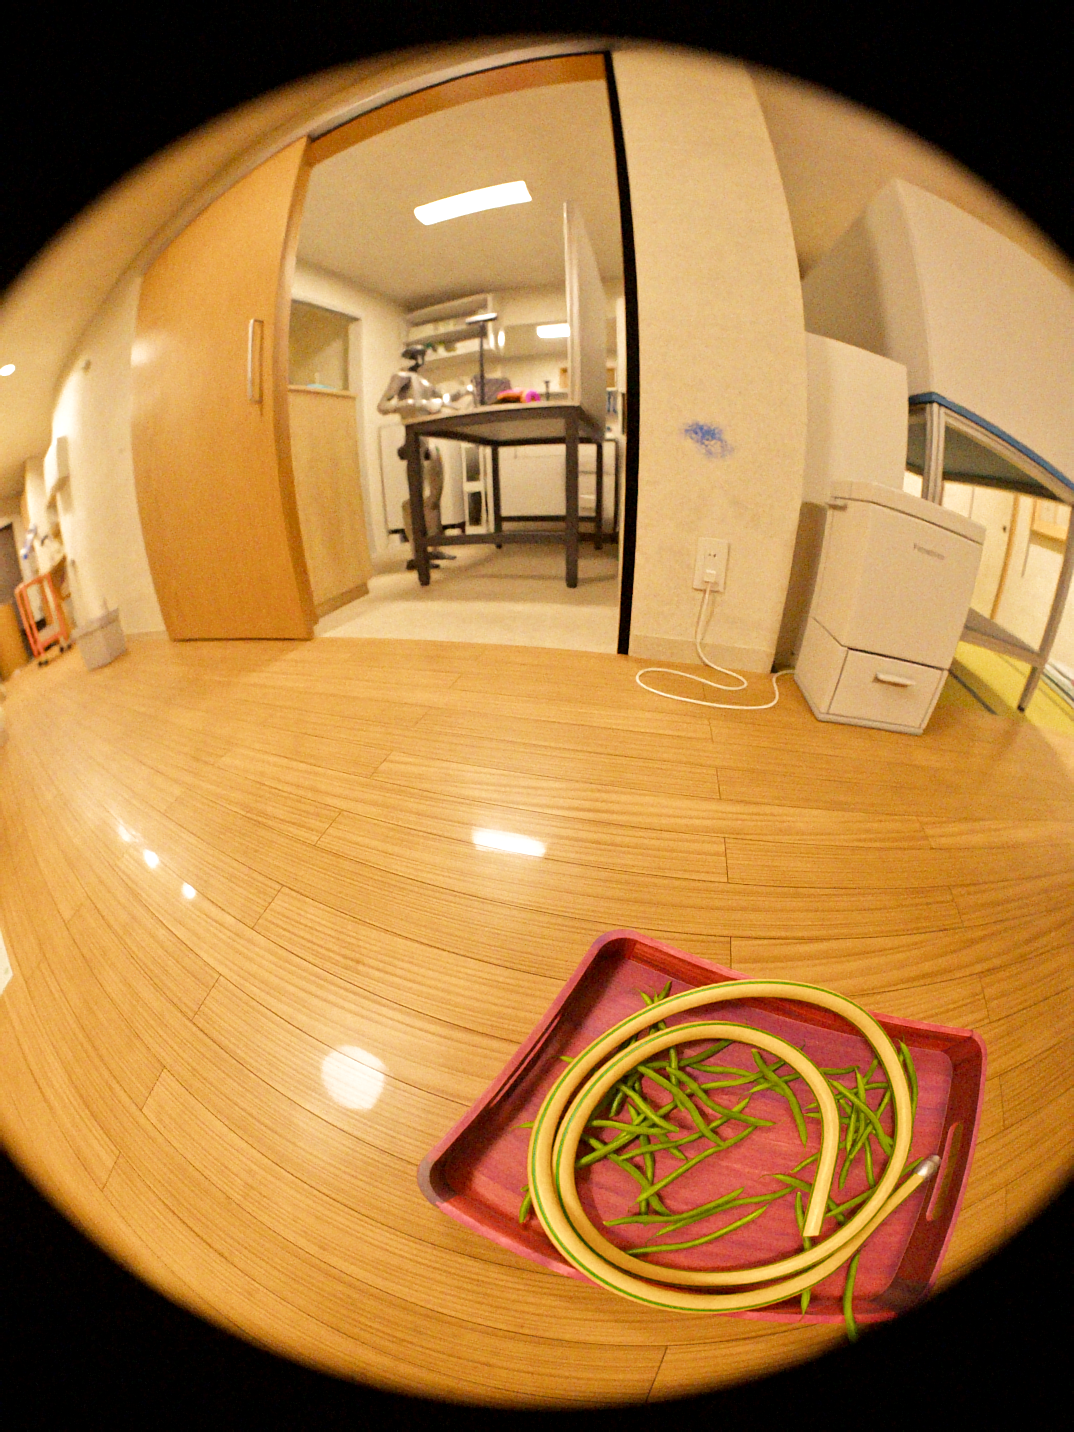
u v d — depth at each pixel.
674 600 0.883
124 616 1.480
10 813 0.369
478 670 0.922
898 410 0.504
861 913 0.364
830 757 0.625
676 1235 0.110
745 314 0.468
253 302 0.500
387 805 0.553
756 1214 0.108
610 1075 0.224
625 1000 0.314
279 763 0.629
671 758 0.640
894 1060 0.170
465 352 2.125
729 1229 0.102
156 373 0.615
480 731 0.712
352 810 0.541
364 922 0.390
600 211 0.897
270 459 0.821
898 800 0.516
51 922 0.236
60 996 0.157
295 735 0.704
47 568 1.755
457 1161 0.179
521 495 2.544
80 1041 0.129
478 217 0.932
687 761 0.632
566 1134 0.185
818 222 0.554
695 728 0.712
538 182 0.648
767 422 0.605
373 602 1.492
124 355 0.546
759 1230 0.095
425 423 1.256
